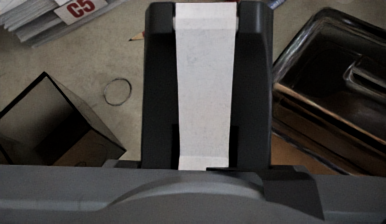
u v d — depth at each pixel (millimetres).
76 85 520
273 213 61
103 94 501
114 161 203
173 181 95
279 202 90
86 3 507
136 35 506
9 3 459
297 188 92
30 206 125
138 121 480
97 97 506
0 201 126
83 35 537
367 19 433
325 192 132
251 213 59
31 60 552
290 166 197
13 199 125
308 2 457
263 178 93
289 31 455
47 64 542
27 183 139
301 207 90
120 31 522
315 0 455
